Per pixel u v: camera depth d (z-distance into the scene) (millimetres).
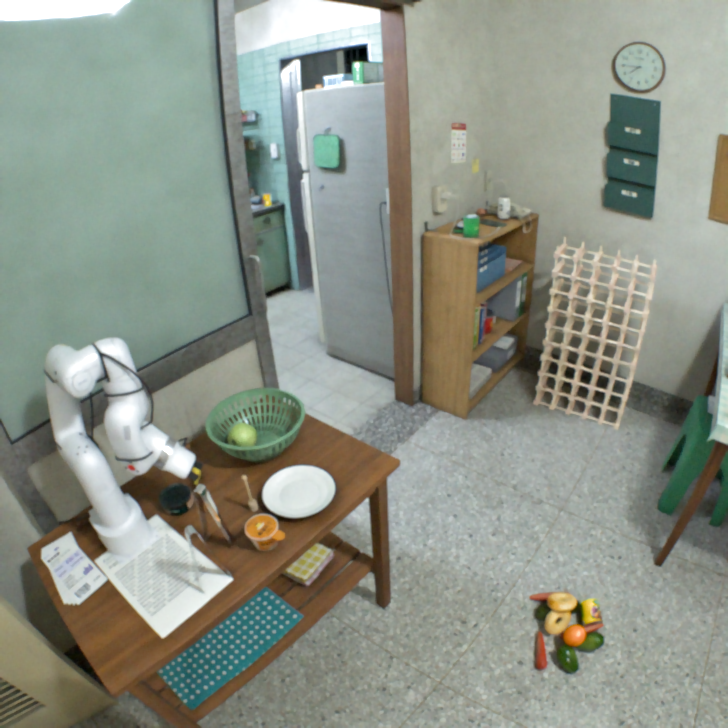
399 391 2625
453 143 2124
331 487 1119
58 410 870
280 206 3711
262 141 3576
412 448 2323
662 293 2189
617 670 1225
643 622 1365
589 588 1548
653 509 1826
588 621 1364
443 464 2213
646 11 1524
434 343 2389
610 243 2273
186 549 980
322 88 2145
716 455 1237
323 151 2307
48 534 985
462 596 1598
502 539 1809
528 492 2015
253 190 3800
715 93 1519
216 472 1199
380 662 1389
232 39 1046
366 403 2663
